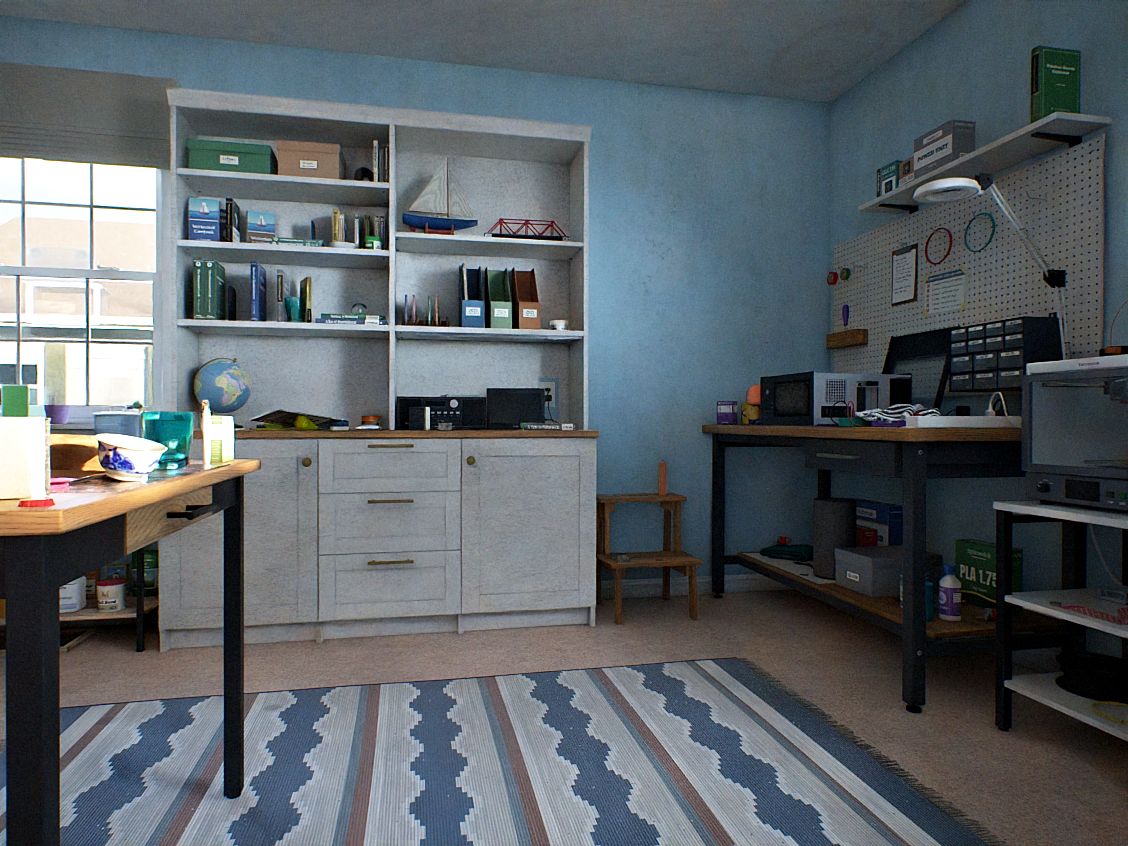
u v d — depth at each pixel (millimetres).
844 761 1751
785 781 1653
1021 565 2317
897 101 3102
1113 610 1776
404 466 2739
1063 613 1754
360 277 3100
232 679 1569
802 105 3562
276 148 2805
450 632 2824
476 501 2789
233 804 1551
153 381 3041
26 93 2807
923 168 2708
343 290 3086
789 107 3547
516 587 2833
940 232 2758
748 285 3508
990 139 2604
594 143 3341
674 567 3159
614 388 3370
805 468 3580
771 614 3096
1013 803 1571
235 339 2997
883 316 3155
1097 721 1668
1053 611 1781
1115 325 2141
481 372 3212
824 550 2799
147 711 2044
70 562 807
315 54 3080
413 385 3150
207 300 2751
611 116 3357
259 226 2946
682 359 3439
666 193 3416
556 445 2854
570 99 3315
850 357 3392
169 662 2472
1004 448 2114
